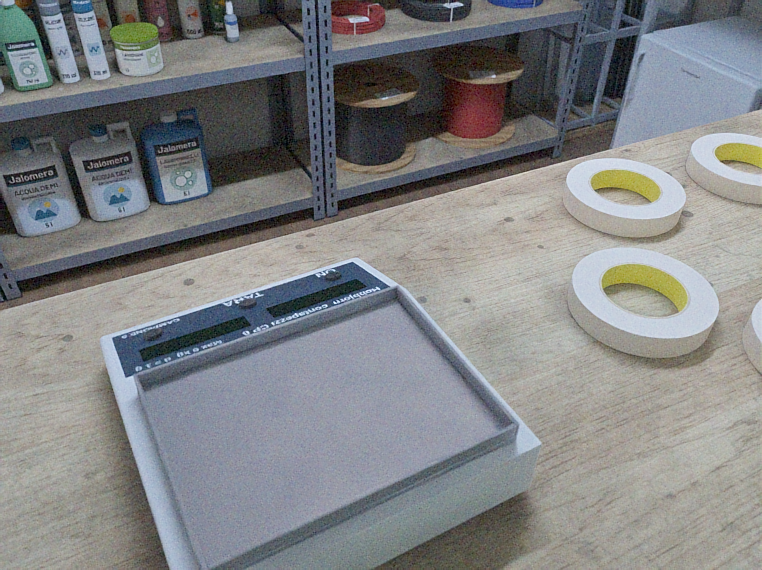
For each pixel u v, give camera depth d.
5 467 0.494
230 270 0.674
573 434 0.524
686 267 0.649
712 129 0.925
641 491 0.486
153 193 2.254
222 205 2.205
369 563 0.424
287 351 0.501
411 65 2.603
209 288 0.652
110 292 0.645
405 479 0.406
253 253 0.696
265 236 2.247
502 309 0.635
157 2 1.950
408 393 0.471
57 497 0.476
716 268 0.688
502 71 2.428
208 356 0.486
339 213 2.359
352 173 2.373
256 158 2.444
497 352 0.591
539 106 2.908
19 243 2.030
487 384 0.486
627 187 0.801
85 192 2.055
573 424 0.532
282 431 0.444
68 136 2.180
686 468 0.502
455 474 0.427
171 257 2.152
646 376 0.572
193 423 0.448
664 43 2.252
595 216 0.729
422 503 0.412
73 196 2.066
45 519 0.463
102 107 2.175
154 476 0.422
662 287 0.653
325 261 0.687
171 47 1.984
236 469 0.421
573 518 0.469
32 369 0.568
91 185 2.033
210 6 2.031
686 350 0.589
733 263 0.695
